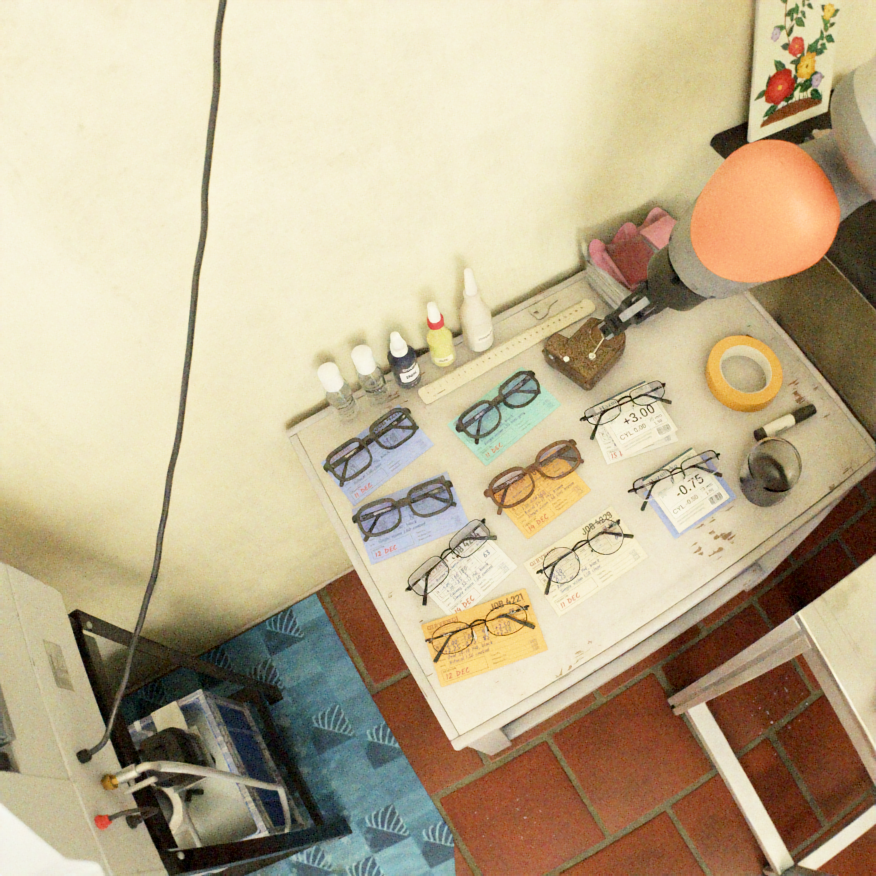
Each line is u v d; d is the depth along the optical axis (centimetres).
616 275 101.1
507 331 105.7
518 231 97.0
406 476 98.1
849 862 118.3
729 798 129.9
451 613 89.4
